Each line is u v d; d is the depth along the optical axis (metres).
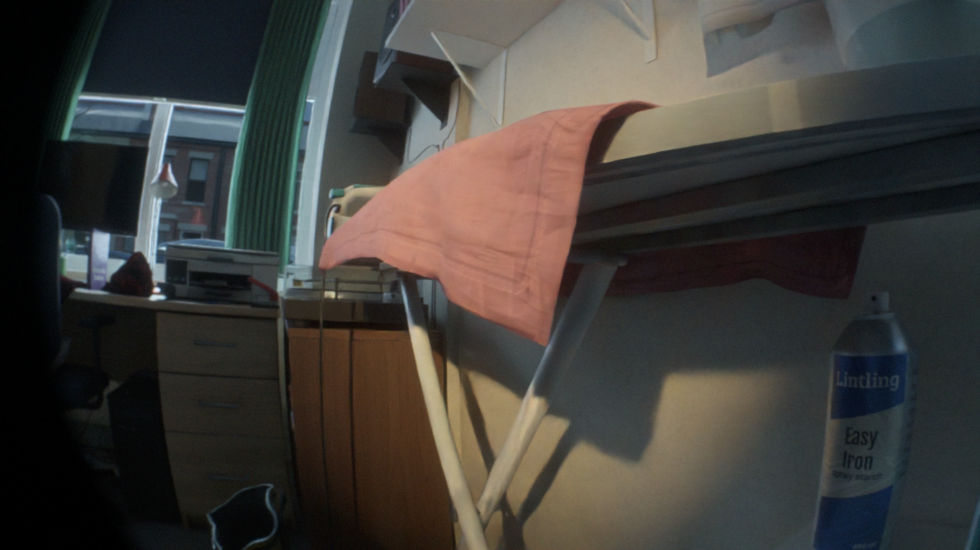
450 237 0.248
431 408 0.659
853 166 0.179
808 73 0.448
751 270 0.489
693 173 0.224
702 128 0.187
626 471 0.623
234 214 1.653
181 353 1.011
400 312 1.030
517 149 0.229
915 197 0.235
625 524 0.611
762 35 0.496
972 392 0.287
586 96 0.772
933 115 0.132
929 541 0.239
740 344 0.500
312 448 0.862
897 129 0.146
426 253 0.292
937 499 0.289
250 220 1.678
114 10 1.287
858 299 0.393
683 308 0.574
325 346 0.916
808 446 0.413
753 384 0.480
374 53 1.477
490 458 0.959
